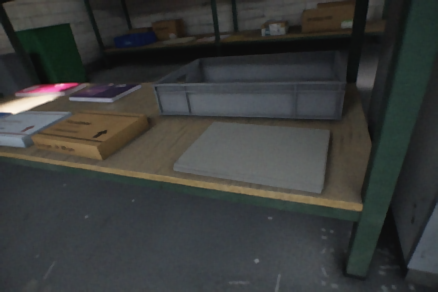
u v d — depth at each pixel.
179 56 3.189
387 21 0.828
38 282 0.624
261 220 0.712
